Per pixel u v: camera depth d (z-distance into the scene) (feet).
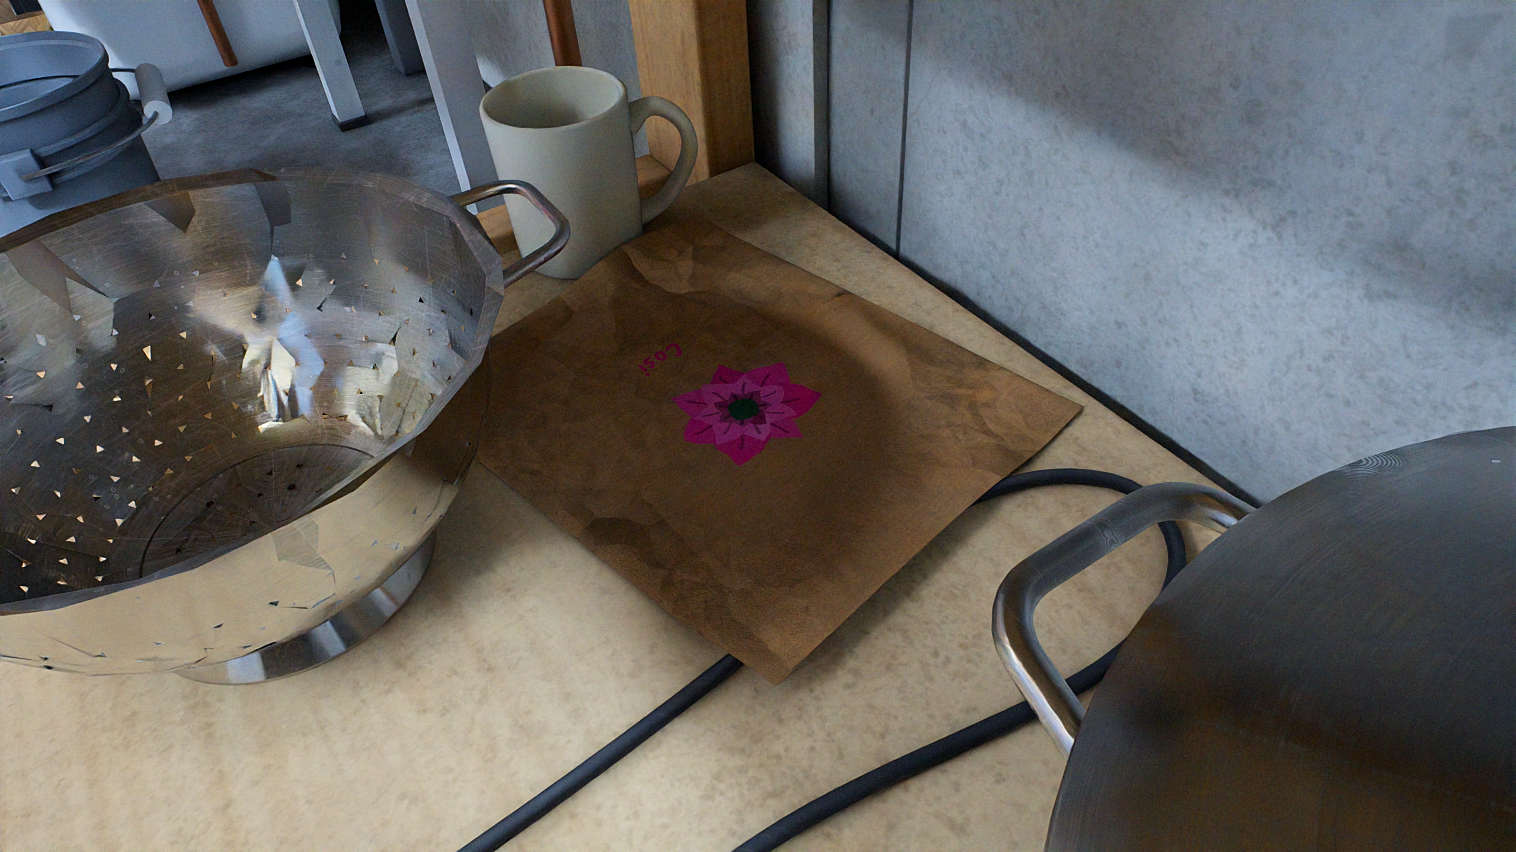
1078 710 0.595
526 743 1.186
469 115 2.360
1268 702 0.444
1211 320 1.427
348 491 0.939
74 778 1.182
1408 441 1.246
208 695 1.257
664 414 1.591
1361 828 0.389
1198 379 1.493
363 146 3.761
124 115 3.008
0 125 2.689
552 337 1.750
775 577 1.331
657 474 1.494
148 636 0.955
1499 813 0.379
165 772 1.182
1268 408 1.407
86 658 0.971
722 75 2.025
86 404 1.393
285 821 1.130
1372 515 0.530
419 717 1.219
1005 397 1.582
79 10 3.691
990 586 1.320
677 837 1.094
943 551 1.367
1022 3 1.477
